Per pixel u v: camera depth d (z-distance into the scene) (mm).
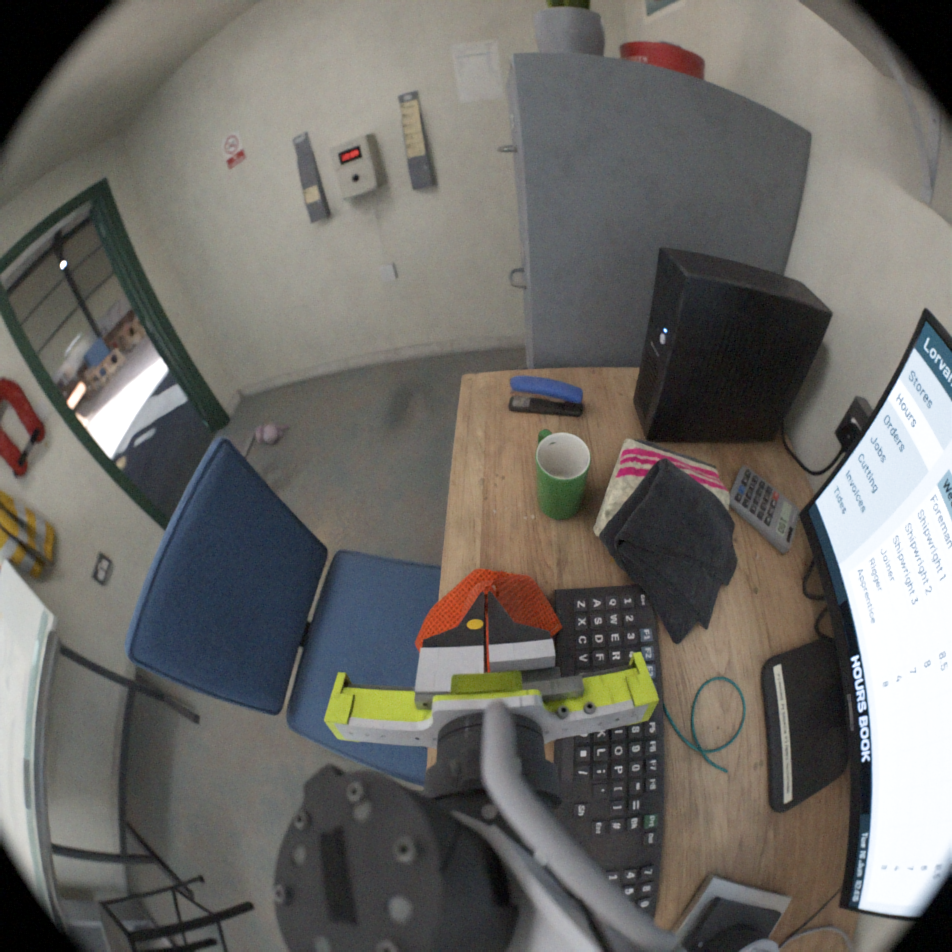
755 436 517
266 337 1912
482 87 895
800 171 269
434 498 1483
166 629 363
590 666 377
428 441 1676
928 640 87
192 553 434
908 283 137
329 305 1788
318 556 792
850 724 172
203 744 917
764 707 299
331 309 1811
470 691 144
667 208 438
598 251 531
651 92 277
